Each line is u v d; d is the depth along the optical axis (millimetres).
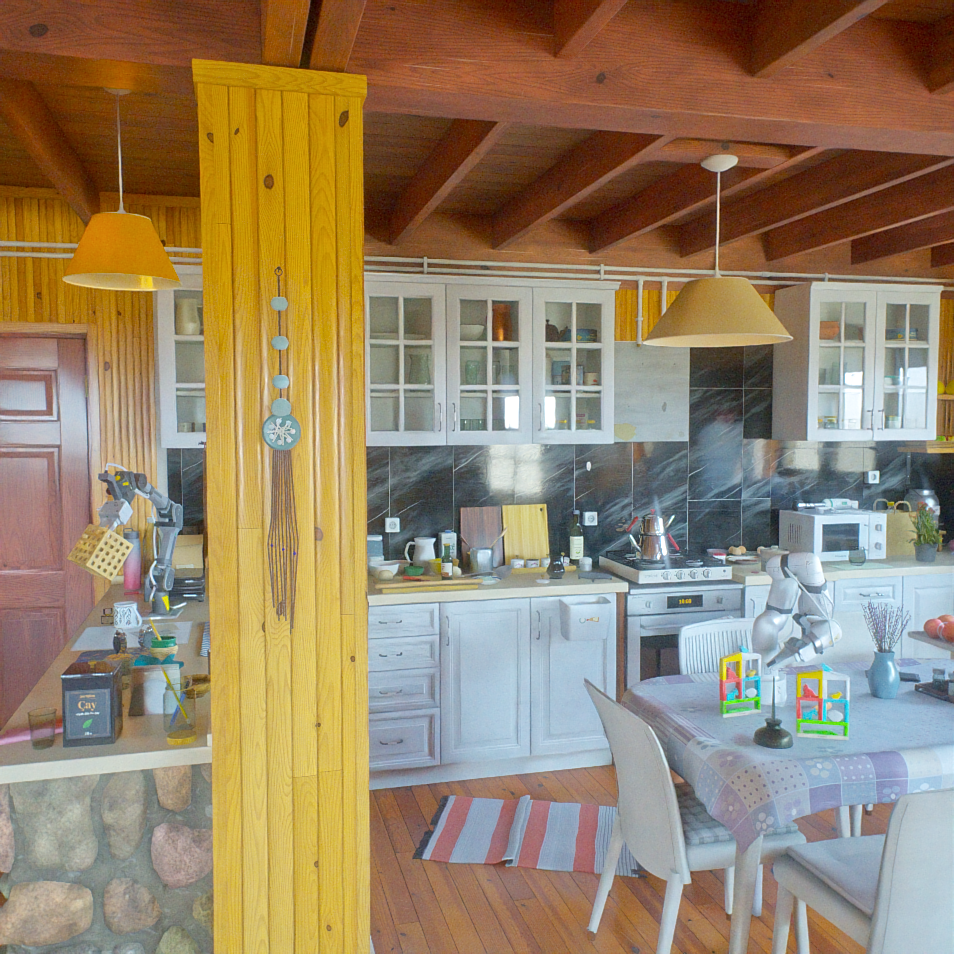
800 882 2410
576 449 4859
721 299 2947
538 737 4265
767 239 5074
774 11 2231
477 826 3750
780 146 3125
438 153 3443
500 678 4202
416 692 4106
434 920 3066
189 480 4373
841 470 5275
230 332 2000
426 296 4270
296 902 2109
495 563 4716
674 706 2934
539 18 2185
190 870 2207
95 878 2167
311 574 2074
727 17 2306
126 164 3762
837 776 2427
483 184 4076
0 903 3203
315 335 2046
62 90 2925
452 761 4166
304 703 2086
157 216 4279
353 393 2069
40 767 2083
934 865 2107
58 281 4188
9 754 2136
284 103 2002
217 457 2003
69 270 2790
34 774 2081
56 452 4288
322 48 1901
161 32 1978
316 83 2002
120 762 2125
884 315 4912
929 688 3055
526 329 4398
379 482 4603
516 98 2185
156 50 1977
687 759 2597
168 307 3984
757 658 2860
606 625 4199
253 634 2049
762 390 5118
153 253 2833
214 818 2046
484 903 3170
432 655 4118
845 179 3616
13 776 2070
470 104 2225
